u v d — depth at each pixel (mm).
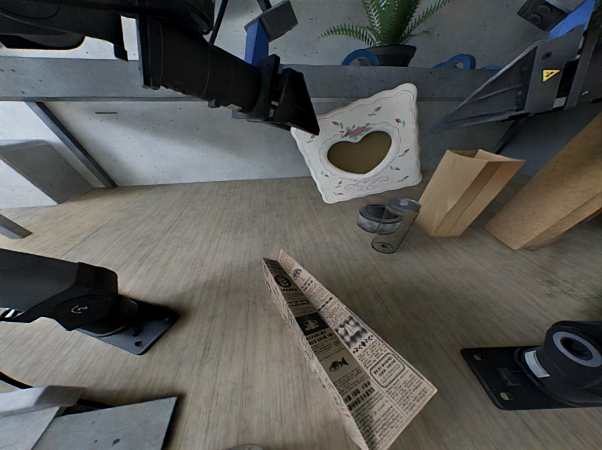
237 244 509
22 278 196
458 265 440
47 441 189
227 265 442
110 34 137
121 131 730
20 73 316
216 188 858
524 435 213
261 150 868
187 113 721
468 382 254
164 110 703
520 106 182
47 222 610
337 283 396
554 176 402
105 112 654
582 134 364
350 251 483
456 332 310
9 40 144
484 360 268
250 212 663
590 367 191
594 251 480
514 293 374
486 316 333
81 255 473
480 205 451
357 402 165
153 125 732
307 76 379
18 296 201
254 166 920
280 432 215
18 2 113
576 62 163
